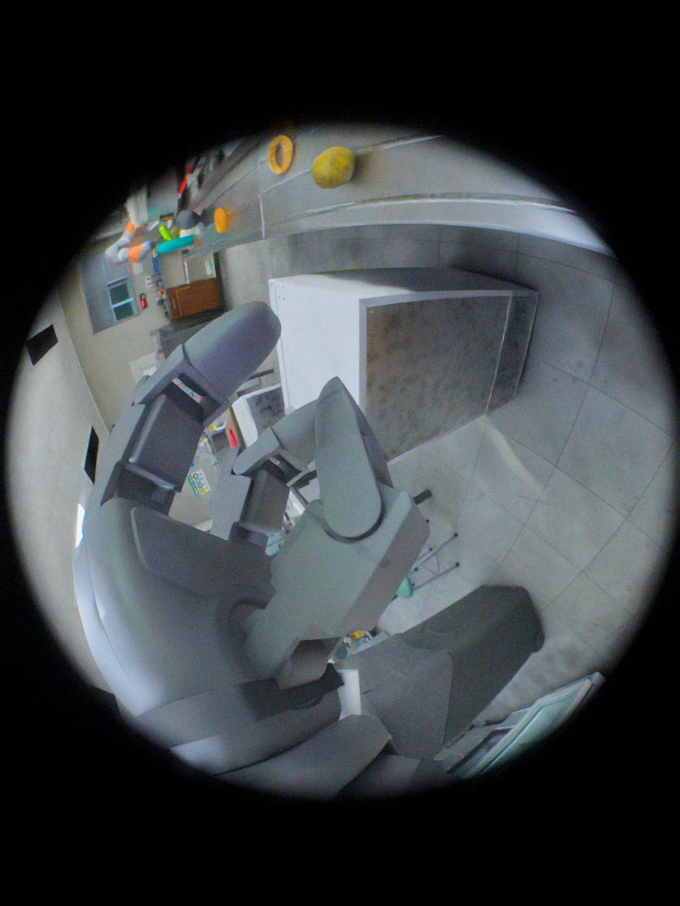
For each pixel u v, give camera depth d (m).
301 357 0.829
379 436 0.786
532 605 1.474
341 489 0.075
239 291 3.621
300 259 2.119
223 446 6.360
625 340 0.677
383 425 0.771
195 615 0.061
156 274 3.482
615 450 0.857
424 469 1.955
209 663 0.053
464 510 1.766
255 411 1.749
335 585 0.064
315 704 0.065
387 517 0.067
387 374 0.679
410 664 1.211
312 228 0.547
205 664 0.052
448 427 0.971
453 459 1.689
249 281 3.189
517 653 1.336
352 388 0.674
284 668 0.062
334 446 0.081
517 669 1.306
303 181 0.485
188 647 0.052
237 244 0.925
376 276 0.781
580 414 0.949
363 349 0.600
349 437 0.081
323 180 0.369
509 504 1.442
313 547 0.071
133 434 0.080
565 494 1.126
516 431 1.254
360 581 0.062
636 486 0.807
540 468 1.206
